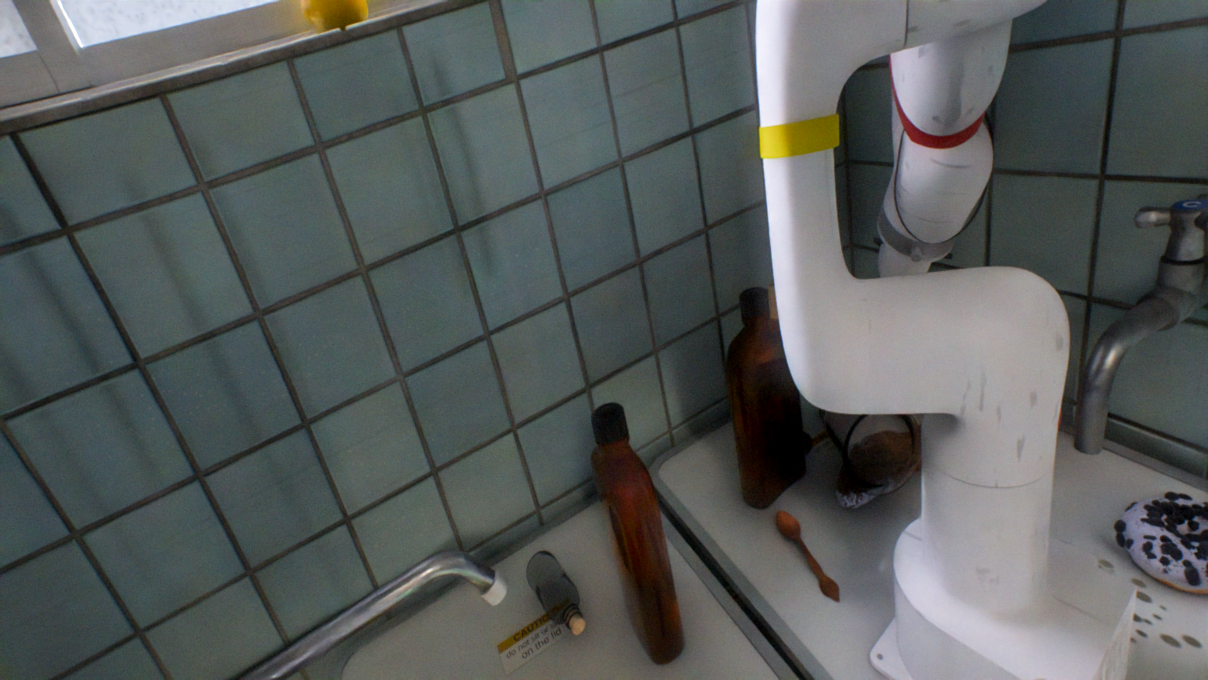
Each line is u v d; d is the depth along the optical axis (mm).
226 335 561
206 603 612
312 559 648
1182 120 497
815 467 706
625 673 550
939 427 400
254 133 532
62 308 505
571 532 734
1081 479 587
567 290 704
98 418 534
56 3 532
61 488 536
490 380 688
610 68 660
